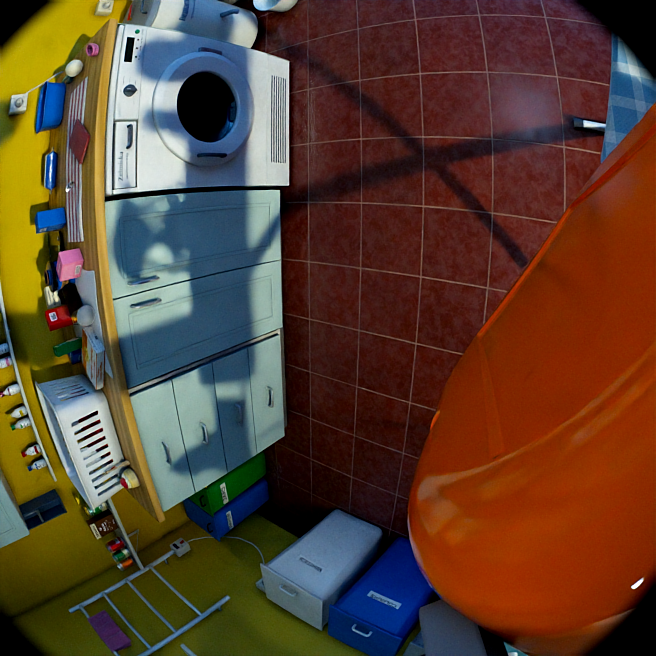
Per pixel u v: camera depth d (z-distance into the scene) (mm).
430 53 1063
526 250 1103
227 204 1348
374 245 1451
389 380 1573
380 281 1479
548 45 792
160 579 1752
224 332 1470
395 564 1573
